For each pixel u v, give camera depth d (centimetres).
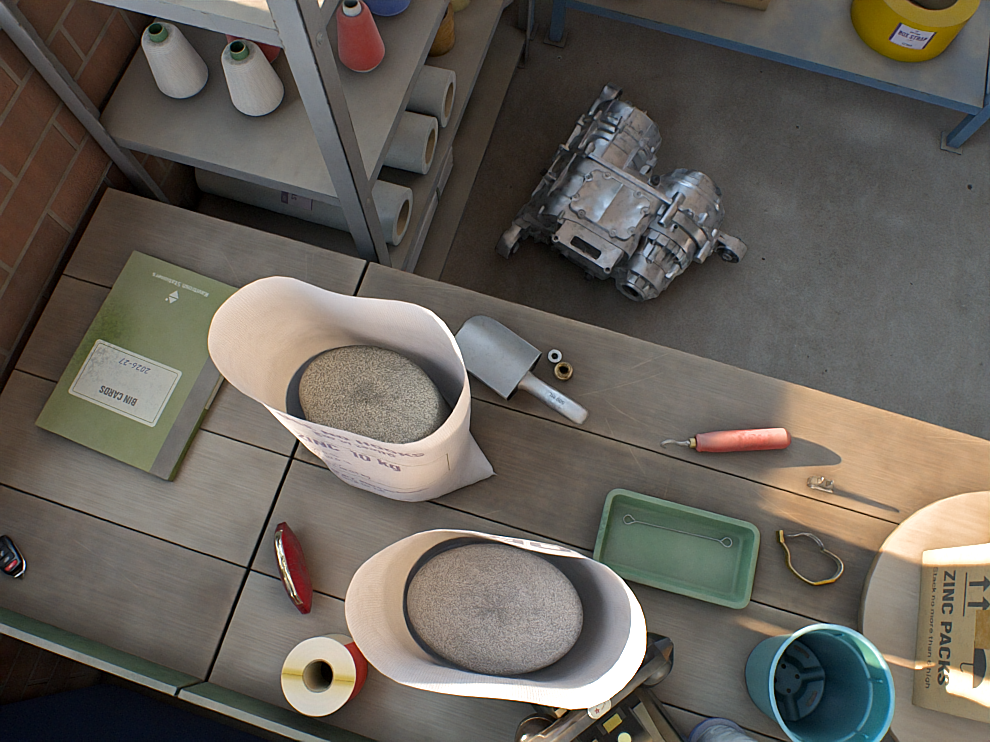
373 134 124.6
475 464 114.2
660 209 201.1
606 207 198.7
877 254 223.7
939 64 220.9
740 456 117.8
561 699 65.0
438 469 94.0
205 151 123.4
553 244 210.3
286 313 85.6
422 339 85.5
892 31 213.3
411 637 95.2
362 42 121.3
